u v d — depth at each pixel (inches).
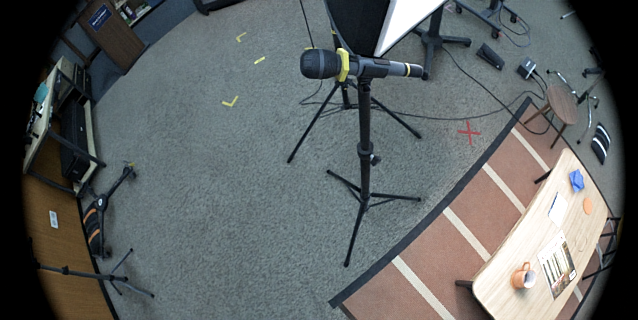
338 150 66.42
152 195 70.54
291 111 71.80
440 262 54.70
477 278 37.83
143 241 66.39
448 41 69.79
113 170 76.74
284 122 71.02
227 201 66.37
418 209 59.35
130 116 83.28
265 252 61.12
